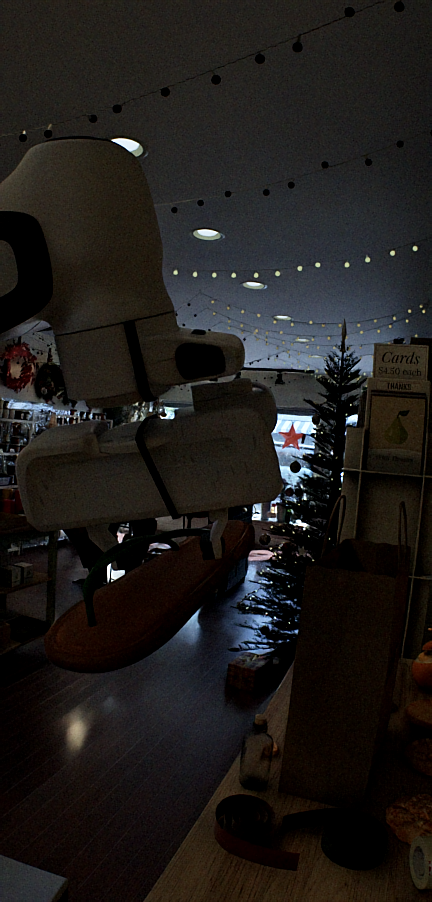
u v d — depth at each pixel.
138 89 1.510
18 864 0.581
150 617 0.377
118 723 2.314
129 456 0.390
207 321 4.887
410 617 1.226
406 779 0.645
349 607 0.599
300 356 6.329
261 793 0.611
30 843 1.440
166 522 7.806
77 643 0.346
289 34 1.212
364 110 1.520
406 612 1.230
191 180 2.142
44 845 1.443
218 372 0.351
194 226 2.657
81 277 0.328
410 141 1.657
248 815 0.549
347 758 0.587
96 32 1.239
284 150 1.834
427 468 1.226
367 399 1.277
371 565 0.807
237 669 2.821
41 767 1.878
